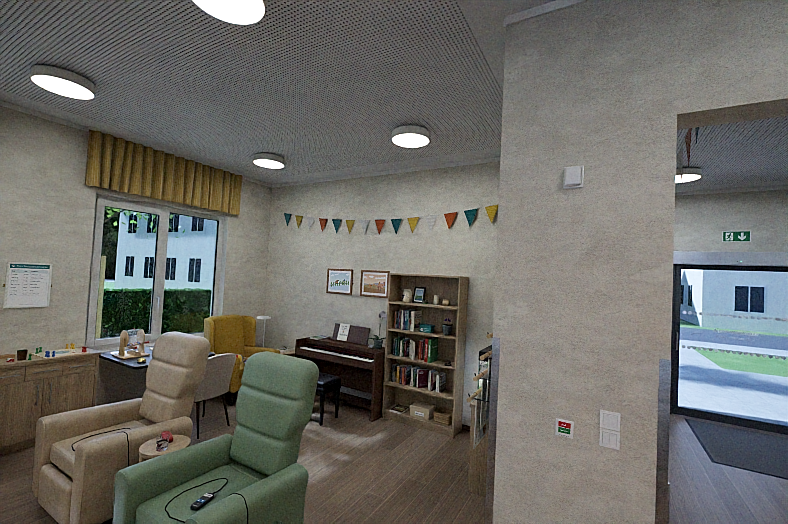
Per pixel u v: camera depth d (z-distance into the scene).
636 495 1.621
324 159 4.745
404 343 4.592
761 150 3.714
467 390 4.363
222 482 2.234
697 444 4.276
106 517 2.375
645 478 1.608
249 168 5.350
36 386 3.407
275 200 6.239
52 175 3.796
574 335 1.780
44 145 3.735
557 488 1.781
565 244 1.822
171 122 3.778
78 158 3.979
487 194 4.369
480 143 3.916
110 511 2.392
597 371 1.722
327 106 3.233
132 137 4.289
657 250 1.630
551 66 1.901
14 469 3.062
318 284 5.645
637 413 1.635
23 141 3.600
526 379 1.881
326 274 5.574
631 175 1.696
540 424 1.836
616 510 1.655
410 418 4.384
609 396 1.693
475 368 4.329
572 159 1.827
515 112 1.983
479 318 4.337
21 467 3.097
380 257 5.093
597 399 1.716
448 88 2.823
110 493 2.389
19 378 3.310
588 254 1.768
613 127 1.743
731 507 3.048
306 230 5.835
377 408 4.540
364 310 5.182
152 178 4.594
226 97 3.162
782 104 1.494
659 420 1.593
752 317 4.917
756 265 4.910
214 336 5.180
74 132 3.943
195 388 2.998
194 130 3.967
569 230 1.816
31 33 2.403
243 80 2.862
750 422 4.860
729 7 1.549
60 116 3.771
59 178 3.845
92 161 4.023
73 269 3.969
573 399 1.767
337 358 4.773
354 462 3.463
